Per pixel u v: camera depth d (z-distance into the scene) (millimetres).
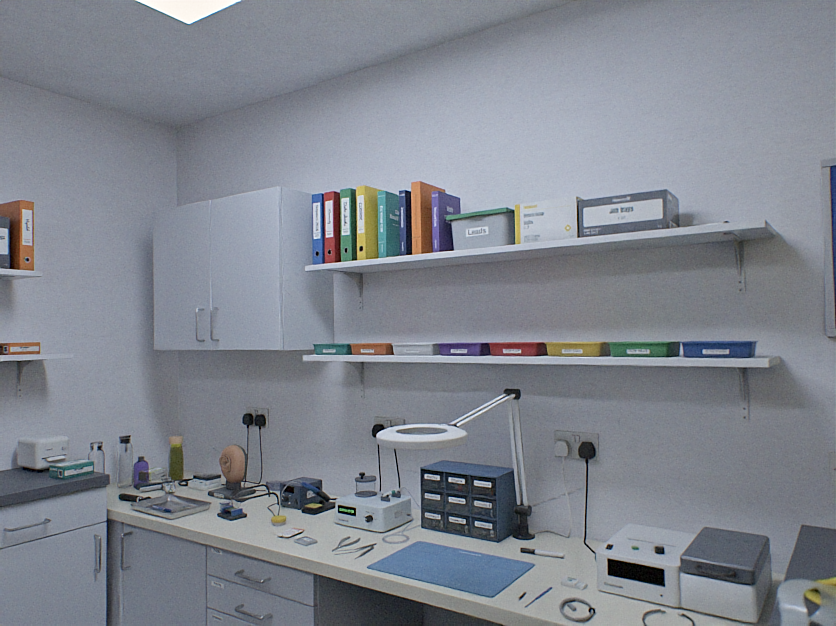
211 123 3126
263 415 2868
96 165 2936
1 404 2588
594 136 2043
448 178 2351
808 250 1710
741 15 1810
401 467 2453
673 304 1900
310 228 2558
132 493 2734
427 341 2393
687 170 1884
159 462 3149
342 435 2624
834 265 1671
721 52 1837
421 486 2173
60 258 2792
